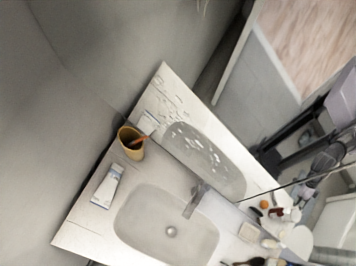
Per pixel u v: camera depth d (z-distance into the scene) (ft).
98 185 1.890
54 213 1.710
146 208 2.582
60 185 1.567
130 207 2.362
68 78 1.084
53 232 1.880
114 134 1.972
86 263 3.812
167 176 2.196
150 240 2.696
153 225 2.684
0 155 0.954
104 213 1.961
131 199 2.270
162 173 2.162
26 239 1.529
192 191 2.329
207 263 2.700
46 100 1.029
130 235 2.511
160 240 2.773
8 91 0.833
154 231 2.708
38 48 0.853
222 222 2.681
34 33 0.807
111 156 1.896
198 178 2.383
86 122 1.444
